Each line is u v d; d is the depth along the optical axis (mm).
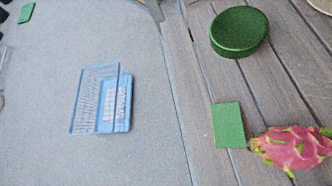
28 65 1879
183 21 459
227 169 301
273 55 347
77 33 1807
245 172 291
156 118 1154
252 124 314
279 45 351
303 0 369
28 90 1719
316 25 341
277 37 358
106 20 1727
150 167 1048
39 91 1660
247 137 309
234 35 346
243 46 329
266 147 248
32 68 1836
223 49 346
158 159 1050
